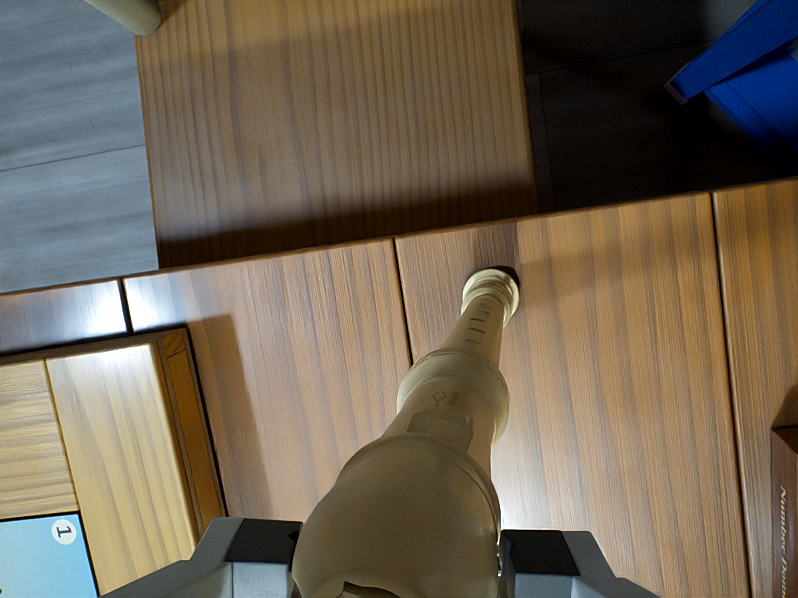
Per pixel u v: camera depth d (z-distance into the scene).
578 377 0.416
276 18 0.710
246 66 0.722
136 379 0.410
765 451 0.405
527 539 0.119
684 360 0.405
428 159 0.704
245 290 0.443
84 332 0.465
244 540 0.115
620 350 0.410
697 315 0.400
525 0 1.088
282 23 0.710
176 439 0.417
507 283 0.405
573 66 1.089
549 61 1.094
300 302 0.438
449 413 0.155
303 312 0.438
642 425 0.414
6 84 1.247
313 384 0.444
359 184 0.719
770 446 0.403
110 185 1.242
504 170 0.694
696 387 0.406
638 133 1.087
